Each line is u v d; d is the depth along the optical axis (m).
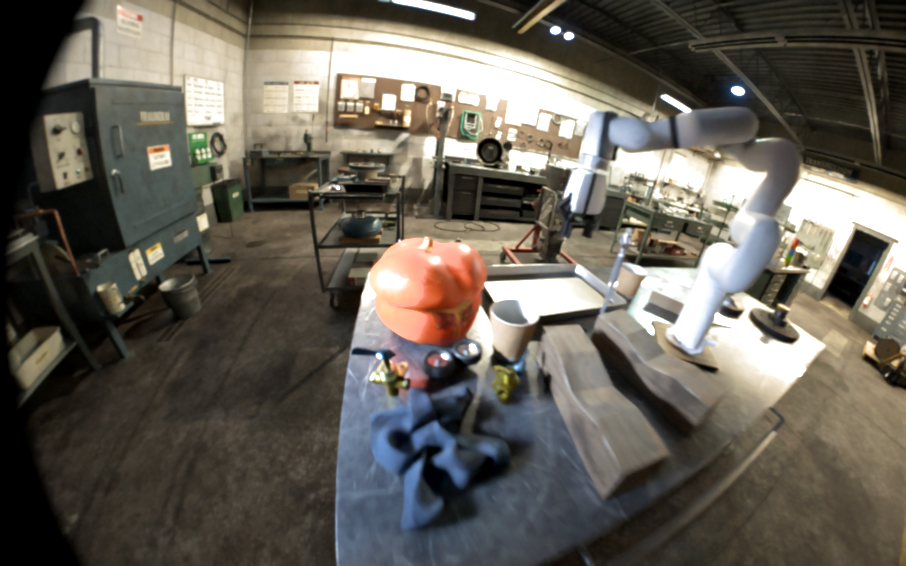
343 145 3.673
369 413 0.381
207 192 2.125
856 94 2.858
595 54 4.741
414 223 3.804
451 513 0.290
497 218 4.657
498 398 0.485
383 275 0.439
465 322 0.543
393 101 3.692
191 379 0.850
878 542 0.787
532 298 0.842
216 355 1.044
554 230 2.691
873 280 4.356
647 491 0.371
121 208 0.617
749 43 2.084
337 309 1.767
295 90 2.856
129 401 0.544
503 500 0.324
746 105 5.754
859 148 4.262
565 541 0.289
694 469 0.416
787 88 3.904
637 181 6.915
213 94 1.814
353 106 3.432
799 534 0.922
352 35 2.870
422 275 0.449
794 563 0.791
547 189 2.622
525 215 4.935
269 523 0.586
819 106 3.975
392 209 4.236
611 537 0.927
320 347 1.418
